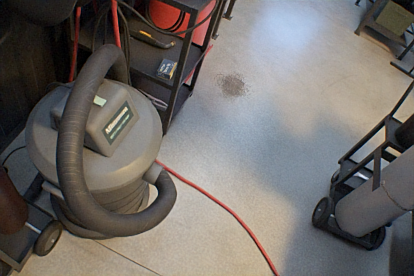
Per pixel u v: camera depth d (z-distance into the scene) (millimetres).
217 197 1542
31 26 1194
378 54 2866
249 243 1444
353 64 2598
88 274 1188
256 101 1996
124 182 864
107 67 759
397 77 2719
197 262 1334
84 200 641
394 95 2515
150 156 922
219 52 2190
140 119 956
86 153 841
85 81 682
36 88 1458
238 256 1394
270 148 1804
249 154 1742
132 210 1199
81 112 651
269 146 1811
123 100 875
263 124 1897
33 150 828
